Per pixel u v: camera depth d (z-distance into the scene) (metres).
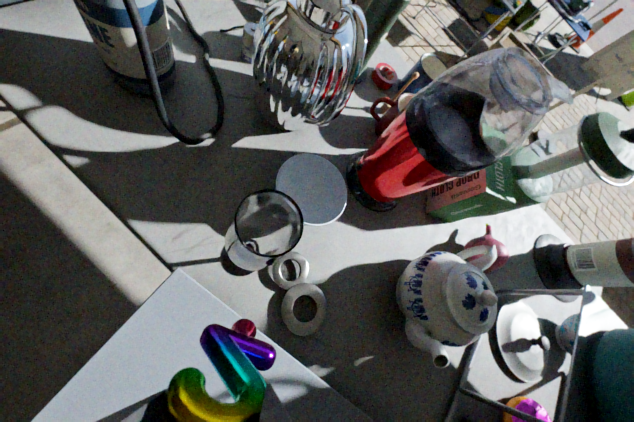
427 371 0.419
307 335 0.360
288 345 0.358
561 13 2.125
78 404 0.245
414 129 0.314
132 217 0.339
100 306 0.876
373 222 0.471
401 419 0.382
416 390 0.403
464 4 2.552
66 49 0.374
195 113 0.414
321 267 0.410
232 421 0.089
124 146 0.362
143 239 0.338
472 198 0.433
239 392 0.108
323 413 0.315
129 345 0.271
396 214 0.495
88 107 0.361
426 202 0.533
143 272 0.948
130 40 0.304
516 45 2.030
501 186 0.424
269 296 0.369
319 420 0.311
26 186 0.905
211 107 0.427
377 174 0.409
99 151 0.349
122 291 0.910
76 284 0.872
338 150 0.493
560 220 1.998
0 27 0.353
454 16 2.403
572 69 3.021
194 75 0.434
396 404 0.386
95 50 0.389
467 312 0.338
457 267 0.363
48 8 0.383
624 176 0.397
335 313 0.395
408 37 2.025
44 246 0.873
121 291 0.909
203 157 0.397
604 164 0.390
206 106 0.425
